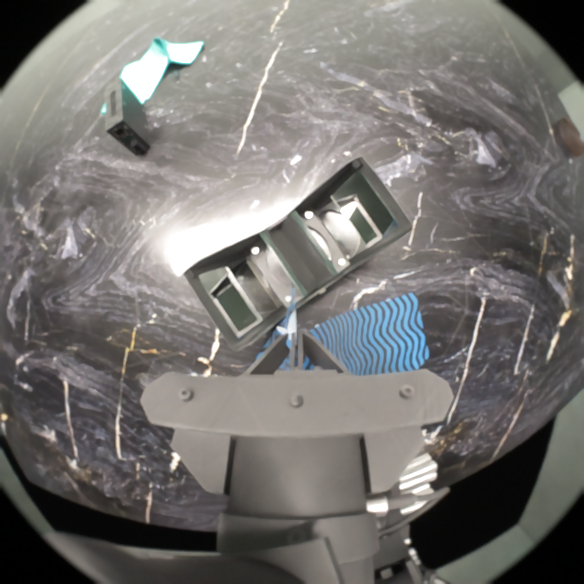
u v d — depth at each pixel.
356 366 0.232
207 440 0.087
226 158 0.254
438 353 0.257
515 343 0.257
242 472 0.071
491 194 0.254
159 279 0.256
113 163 0.254
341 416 0.067
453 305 0.256
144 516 0.261
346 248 0.241
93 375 0.257
